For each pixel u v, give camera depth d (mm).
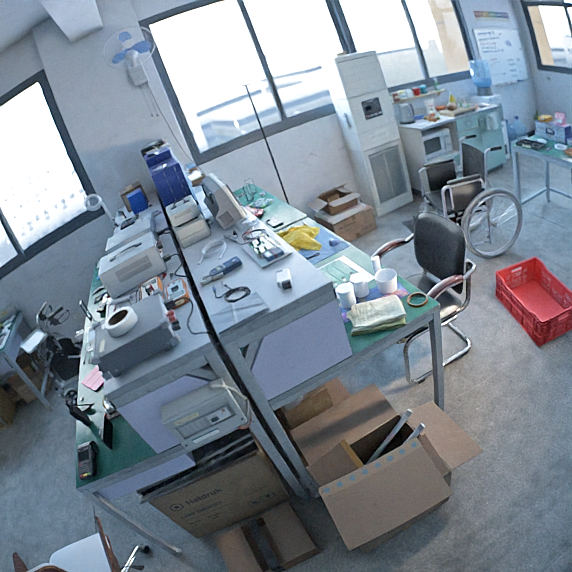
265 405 1371
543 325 1925
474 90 4106
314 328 1301
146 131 3015
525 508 1306
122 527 1878
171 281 1602
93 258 3421
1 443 2824
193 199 1895
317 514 1704
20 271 3148
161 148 2403
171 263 1758
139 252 1607
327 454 1584
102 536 1219
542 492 1324
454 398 1993
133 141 3010
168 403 1212
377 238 3664
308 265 1362
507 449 1604
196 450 1653
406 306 1539
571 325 1972
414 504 1231
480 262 2868
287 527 1589
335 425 1695
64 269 3341
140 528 1467
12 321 3104
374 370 2377
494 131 3809
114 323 1221
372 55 3221
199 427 1221
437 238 2009
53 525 1945
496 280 2406
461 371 2123
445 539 1365
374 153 3763
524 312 2125
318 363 1378
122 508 2002
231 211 1825
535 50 3915
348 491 1349
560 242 2693
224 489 1604
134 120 2928
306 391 1416
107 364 1119
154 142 2890
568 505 1193
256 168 3656
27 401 3222
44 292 3342
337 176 4003
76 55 2428
